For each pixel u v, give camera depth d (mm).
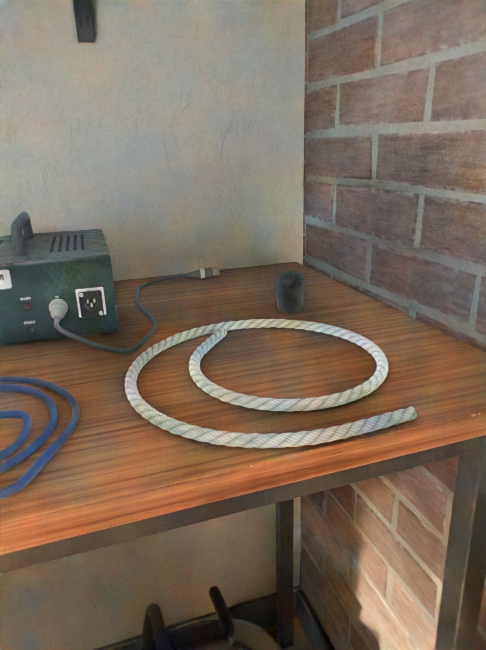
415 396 454
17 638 1047
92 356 560
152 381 497
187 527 1102
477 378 484
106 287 598
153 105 827
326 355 545
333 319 653
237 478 363
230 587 1194
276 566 1147
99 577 1067
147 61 804
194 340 597
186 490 352
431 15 587
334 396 436
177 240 906
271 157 916
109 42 780
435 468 691
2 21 729
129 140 831
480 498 503
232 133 881
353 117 768
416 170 648
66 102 785
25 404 460
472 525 512
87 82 786
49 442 399
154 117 832
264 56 859
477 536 520
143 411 425
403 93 653
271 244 967
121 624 1123
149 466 366
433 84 602
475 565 533
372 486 862
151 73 811
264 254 968
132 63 798
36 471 355
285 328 627
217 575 1170
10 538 320
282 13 848
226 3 816
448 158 593
